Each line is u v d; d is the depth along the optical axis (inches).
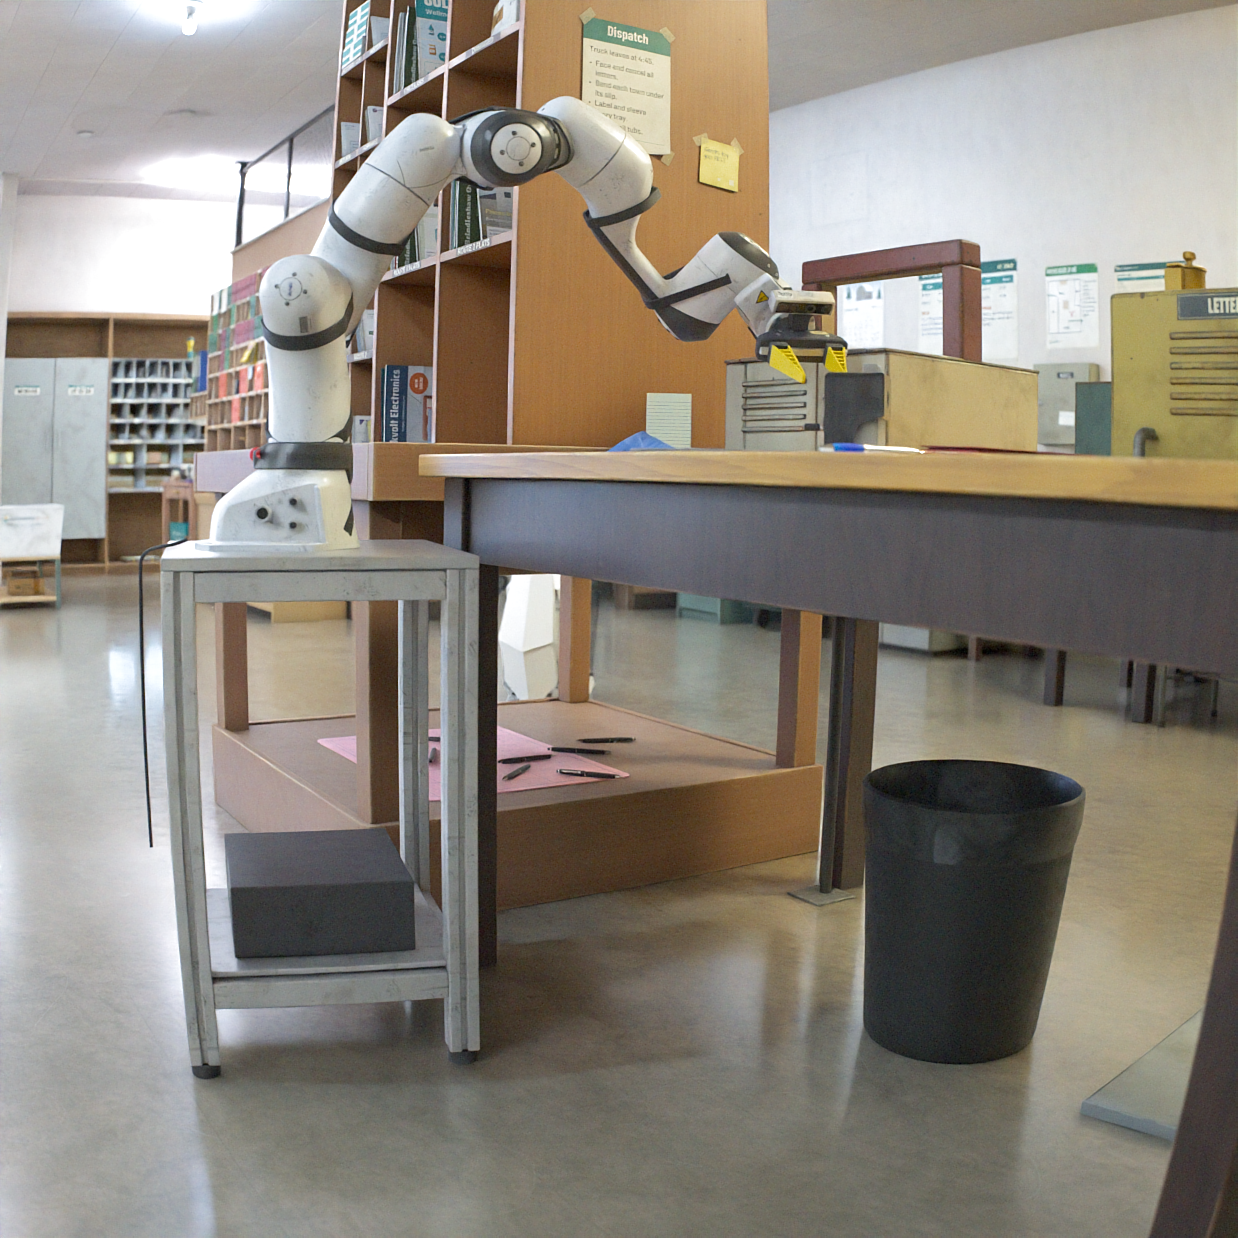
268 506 63.96
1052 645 40.44
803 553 50.85
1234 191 186.17
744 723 162.51
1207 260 193.12
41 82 242.95
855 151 265.06
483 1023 70.31
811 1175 53.20
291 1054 64.61
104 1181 48.96
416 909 72.50
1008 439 78.97
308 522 64.44
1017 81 224.33
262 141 314.16
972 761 73.36
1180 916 85.82
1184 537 35.78
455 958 63.98
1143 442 57.69
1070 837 63.37
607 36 84.82
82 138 294.70
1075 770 135.27
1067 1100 58.82
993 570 42.53
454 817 63.20
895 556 46.53
